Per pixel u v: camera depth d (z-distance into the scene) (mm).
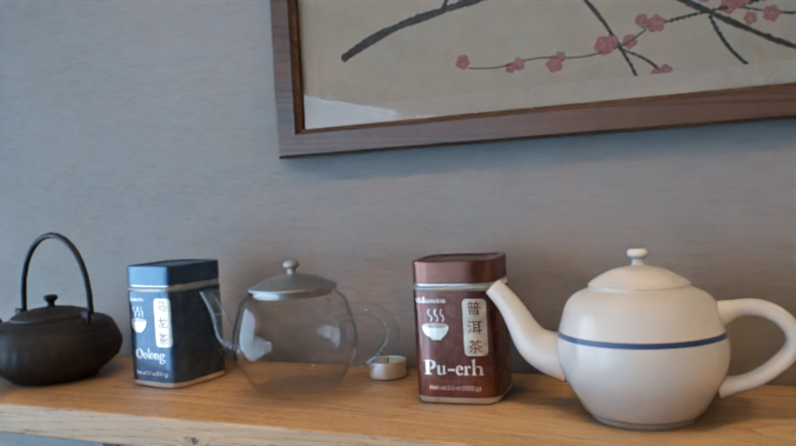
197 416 689
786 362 578
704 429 579
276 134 885
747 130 687
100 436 724
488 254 735
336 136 831
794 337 575
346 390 752
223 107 913
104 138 990
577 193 751
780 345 686
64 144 1018
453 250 806
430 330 686
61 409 743
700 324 568
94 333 854
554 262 764
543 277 769
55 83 1018
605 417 597
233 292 922
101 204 998
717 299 705
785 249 680
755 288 692
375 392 738
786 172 677
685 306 570
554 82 746
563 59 741
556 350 629
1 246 1077
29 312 864
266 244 899
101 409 731
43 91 1028
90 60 992
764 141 682
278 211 890
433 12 792
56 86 1018
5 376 835
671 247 719
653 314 565
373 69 823
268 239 898
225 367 885
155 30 947
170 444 690
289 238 886
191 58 927
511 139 756
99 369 900
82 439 734
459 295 676
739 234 695
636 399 570
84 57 995
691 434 569
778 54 667
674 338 560
